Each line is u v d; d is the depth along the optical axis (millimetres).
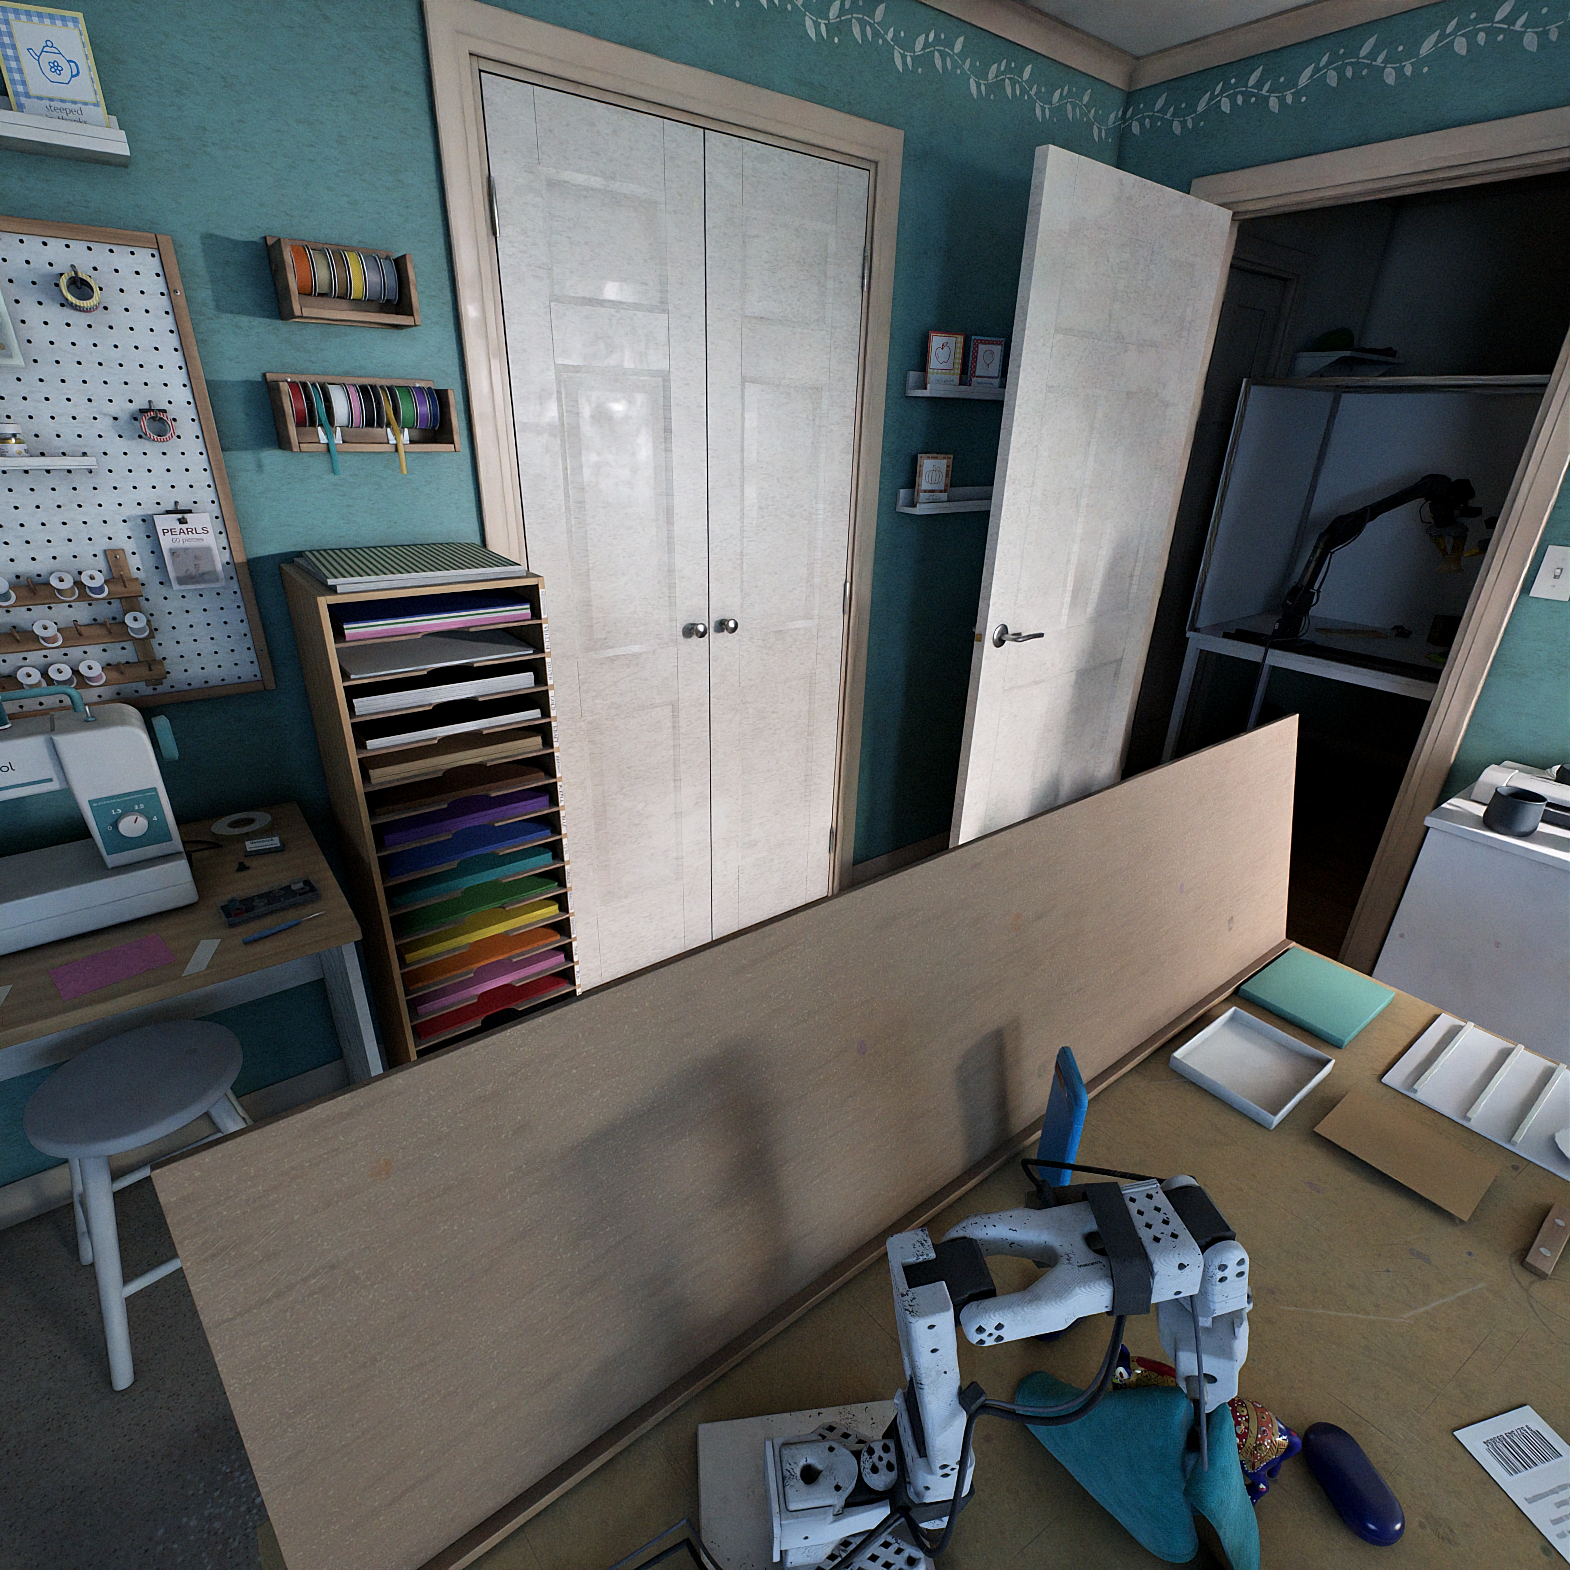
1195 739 4046
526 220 1565
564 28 1484
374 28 1341
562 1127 537
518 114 1500
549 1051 524
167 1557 1157
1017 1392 625
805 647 2349
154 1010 1585
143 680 1407
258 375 1403
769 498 2108
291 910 1297
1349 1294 715
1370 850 3216
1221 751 997
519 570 1438
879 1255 729
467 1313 516
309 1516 476
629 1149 571
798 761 2490
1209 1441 510
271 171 1325
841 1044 680
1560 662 1912
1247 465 3002
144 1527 1187
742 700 2287
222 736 1554
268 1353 450
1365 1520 549
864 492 2271
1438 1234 771
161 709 1482
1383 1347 675
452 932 1623
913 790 2871
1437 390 2980
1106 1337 676
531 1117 523
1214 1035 1011
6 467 1178
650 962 2404
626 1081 561
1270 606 3524
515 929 1677
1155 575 2613
